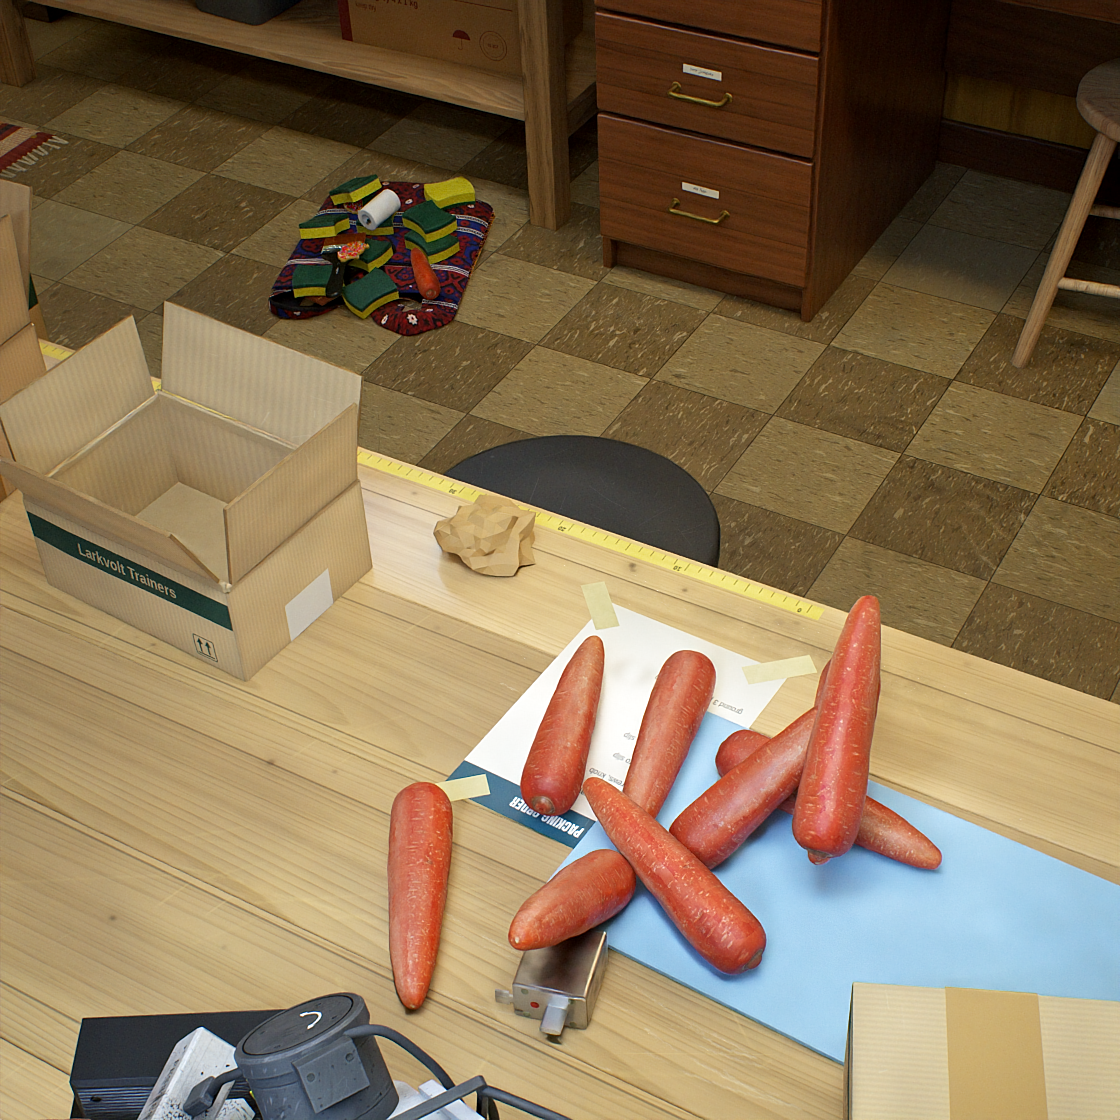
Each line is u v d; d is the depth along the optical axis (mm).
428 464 2914
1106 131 2777
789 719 1221
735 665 1261
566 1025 1043
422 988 1045
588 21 3630
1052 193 3483
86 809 1183
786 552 2719
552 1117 686
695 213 3135
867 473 2855
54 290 3350
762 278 3147
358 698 1251
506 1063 1027
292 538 1252
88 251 3451
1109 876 1111
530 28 3187
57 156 3741
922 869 1115
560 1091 1012
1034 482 2823
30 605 1336
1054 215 3421
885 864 1119
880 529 2752
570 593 1325
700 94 2983
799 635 1282
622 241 3258
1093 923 1080
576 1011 1031
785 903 1100
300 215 3524
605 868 1063
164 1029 901
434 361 3132
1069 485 2814
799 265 3089
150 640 1303
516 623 1303
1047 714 1216
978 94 3476
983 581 2655
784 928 1086
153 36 4158
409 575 1346
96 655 1293
